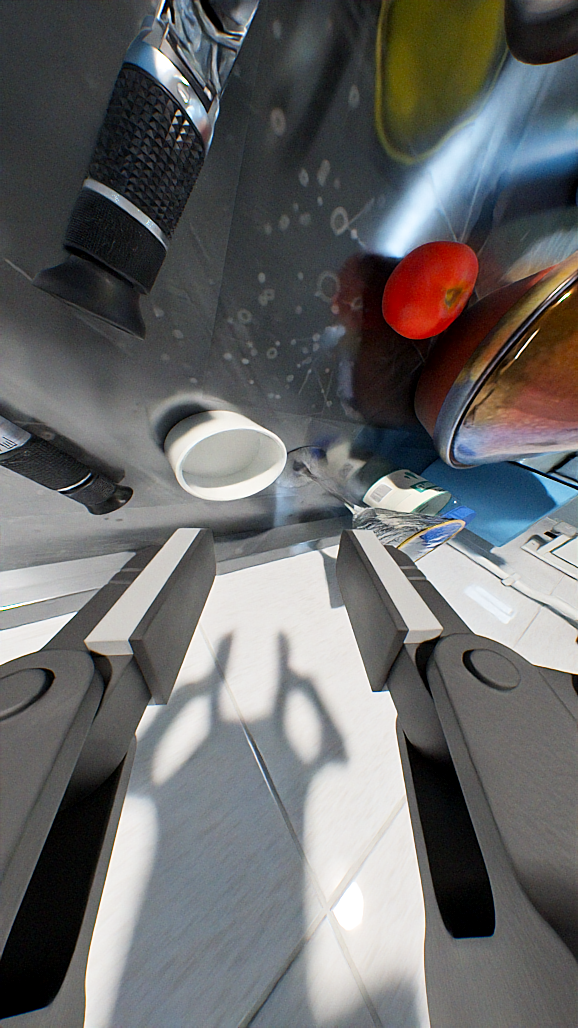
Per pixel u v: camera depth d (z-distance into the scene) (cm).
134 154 9.7
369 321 22.2
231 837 16.1
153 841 15.2
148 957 12.5
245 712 21.8
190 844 15.5
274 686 24.1
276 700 23.2
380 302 21.5
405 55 12.7
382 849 17.5
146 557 5.7
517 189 20.1
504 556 61.5
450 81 14.1
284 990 12.7
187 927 13.4
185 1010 11.8
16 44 8.6
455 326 26.2
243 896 14.6
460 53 13.5
